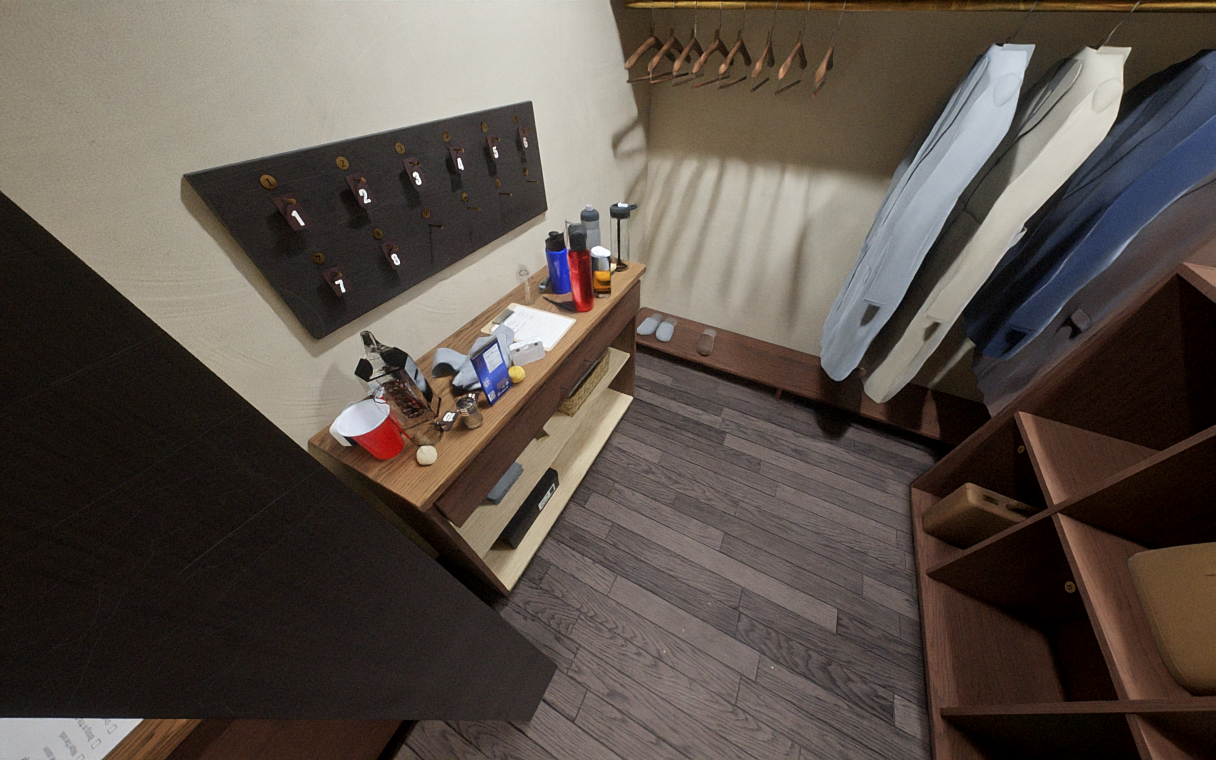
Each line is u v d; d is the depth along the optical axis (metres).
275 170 0.607
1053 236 1.111
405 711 0.469
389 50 0.714
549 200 1.302
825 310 2.028
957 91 1.118
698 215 2.000
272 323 0.685
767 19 1.392
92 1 0.429
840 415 2.030
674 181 1.939
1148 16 1.046
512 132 1.030
